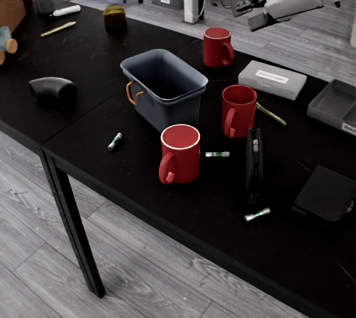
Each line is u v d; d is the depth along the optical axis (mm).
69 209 1123
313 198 803
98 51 1319
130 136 998
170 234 838
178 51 1303
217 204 836
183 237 812
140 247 1646
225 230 787
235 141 976
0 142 2147
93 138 996
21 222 1745
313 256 737
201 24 3123
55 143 986
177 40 1358
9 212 1787
